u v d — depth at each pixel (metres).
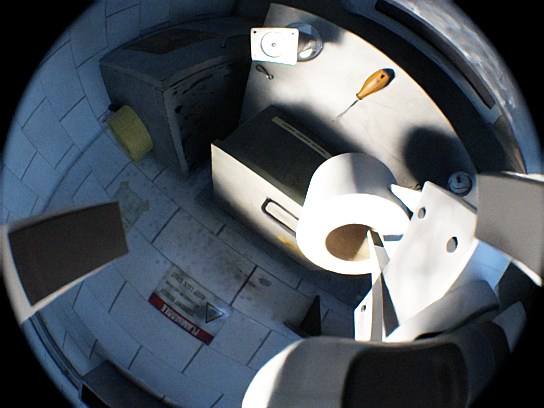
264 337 0.596
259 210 0.452
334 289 0.709
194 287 0.587
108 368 0.274
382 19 0.335
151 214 0.624
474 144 0.532
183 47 0.332
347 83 0.287
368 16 0.367
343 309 0.726
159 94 0.298
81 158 0.546
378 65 0.213
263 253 0.714
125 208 0.586
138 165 0.664
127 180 0.626
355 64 0.240
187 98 0.380
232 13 0.685
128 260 0.533
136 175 0.647
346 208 0.169
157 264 0.572
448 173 0.271
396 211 0.148
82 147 0.537
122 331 0.416
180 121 0.426
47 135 0.224
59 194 0.439
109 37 0.210
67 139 0.390
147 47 0.303
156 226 0.618
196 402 0.386
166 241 0.613
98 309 0.401
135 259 0.546
